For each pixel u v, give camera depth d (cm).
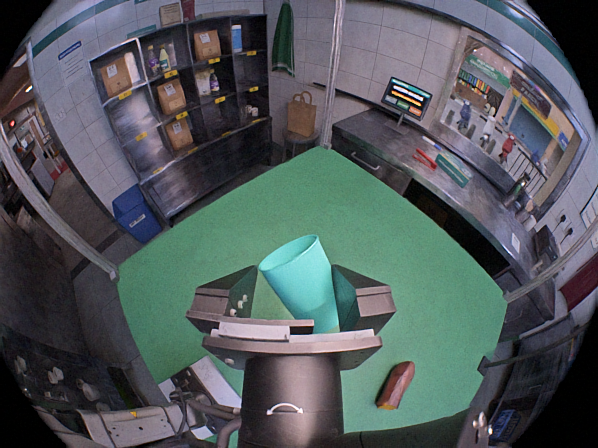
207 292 11.7
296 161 84.5
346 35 89.7
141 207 126.2
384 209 69.2
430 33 53.5
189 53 81.2
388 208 69.5
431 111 85.5
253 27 104.2
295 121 136.8
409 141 86.9
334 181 77.3
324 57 113.1
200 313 10.2
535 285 27.1
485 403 47.2
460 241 94.7
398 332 42.8
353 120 95.6
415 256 57.1
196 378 33.1
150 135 124.3
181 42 79.3
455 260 55.3
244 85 136.1
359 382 35.4
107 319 101.1
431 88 76.6
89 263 128.3
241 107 148.0
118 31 50.6
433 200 115.2
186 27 66.3
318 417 6.0
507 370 58.2
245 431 5.6
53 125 51.7
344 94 124.0
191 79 98.8
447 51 54.1
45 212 21.1
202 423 19.4
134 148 119.4
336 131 91.6
